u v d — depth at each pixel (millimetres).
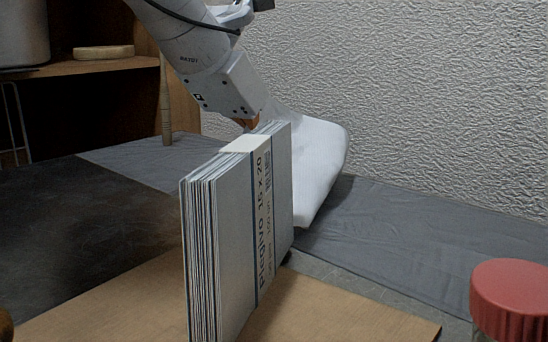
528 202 729
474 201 786
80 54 1109
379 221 616
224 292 359
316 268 505
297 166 655
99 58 1112
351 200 687
